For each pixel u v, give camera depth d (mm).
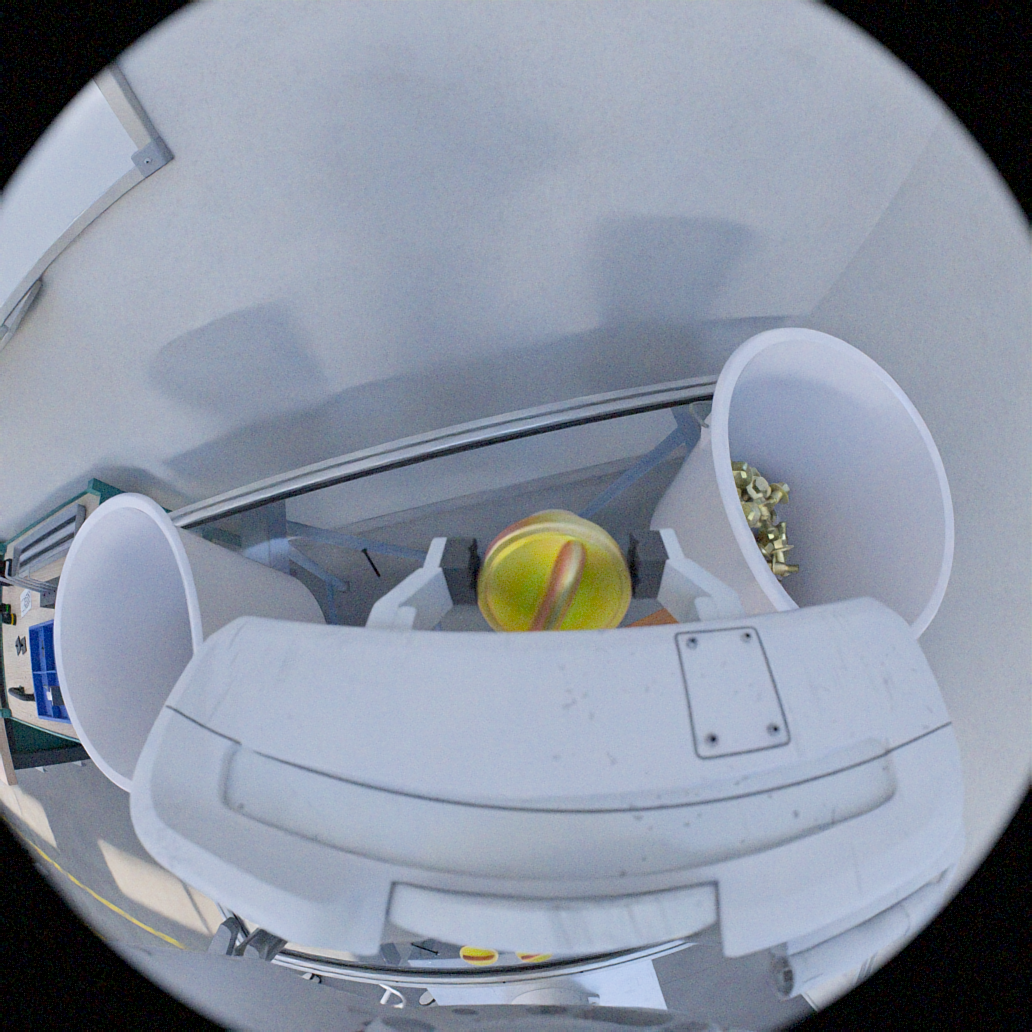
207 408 510
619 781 55
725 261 461
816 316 583
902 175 232
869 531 301
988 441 269
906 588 218
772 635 73
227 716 68
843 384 277
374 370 567
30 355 229
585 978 319
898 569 241
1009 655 222
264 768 60
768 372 296
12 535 528
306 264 350
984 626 286
